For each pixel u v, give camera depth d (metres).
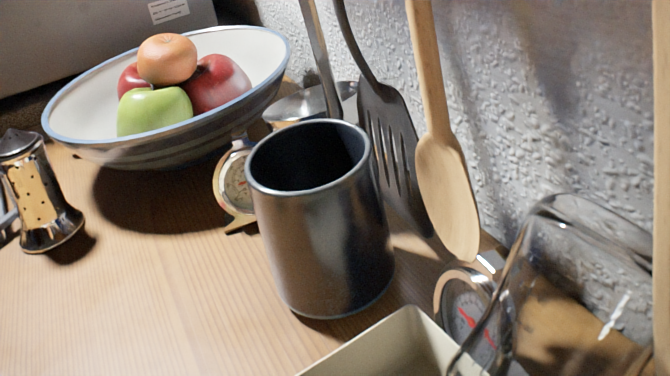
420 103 0.414
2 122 0.659
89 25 0.698
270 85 0.495
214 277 0.387
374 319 0.326
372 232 0.321
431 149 0.284
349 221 0.308
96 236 0.460
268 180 0.361
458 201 0.280
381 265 0.329
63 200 0.471
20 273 0.431
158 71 0.526
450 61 0.360
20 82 0.676
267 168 0.361
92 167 0.573
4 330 0.374
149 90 0.540
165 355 0.331
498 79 0.322
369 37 0.457
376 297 0.328
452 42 0.352
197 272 0.395
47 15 0.676
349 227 0.309
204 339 0.337
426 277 0.348
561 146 0.292
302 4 0.380
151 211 0.478
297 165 0.377
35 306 0.392
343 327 0.325
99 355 0.339
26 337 0.364
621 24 0.236
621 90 0.246
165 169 0.532
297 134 0.372
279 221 0.309
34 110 0.672
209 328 0.345
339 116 0.396
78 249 0.448
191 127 0.447
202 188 0.494
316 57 0.386
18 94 0.708
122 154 0.454
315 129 0.371
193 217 0.457
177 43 0.538
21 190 0.443
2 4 0.653
